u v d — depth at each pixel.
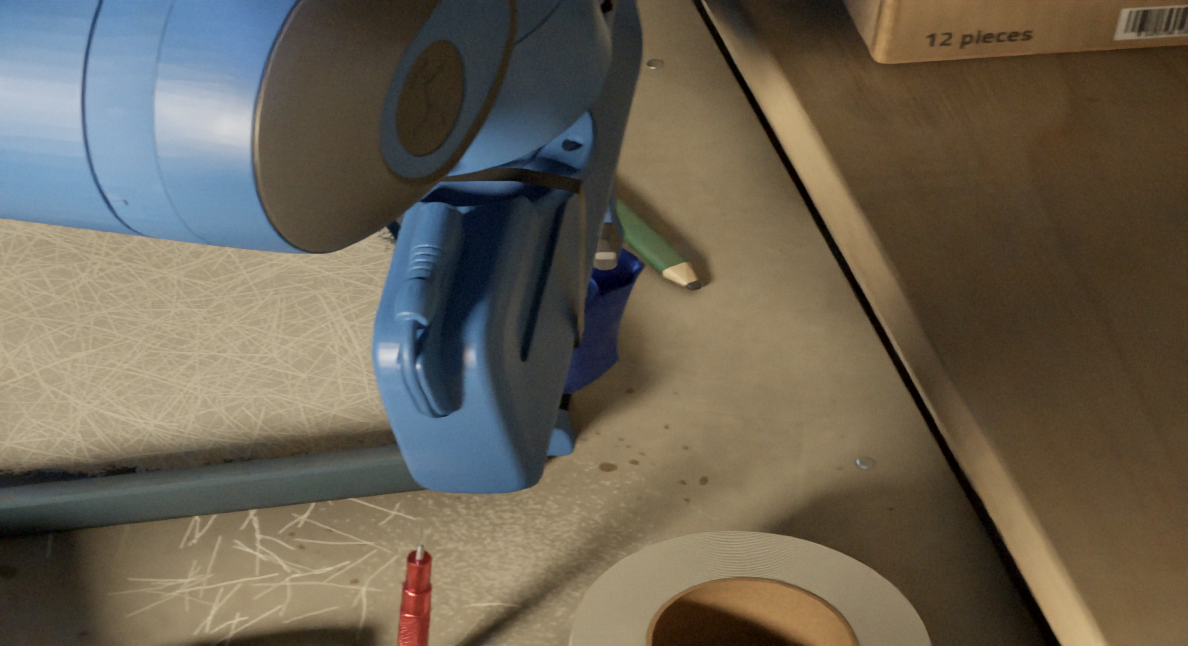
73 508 1.344
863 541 1.390
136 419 1.407
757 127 1.605
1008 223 0.873
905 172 0.886
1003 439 0.807
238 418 1.412
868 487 1.415
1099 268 0.861
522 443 0.958
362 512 1.381
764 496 1.406
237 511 1.375
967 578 1.377
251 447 1.398
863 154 0.891
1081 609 0.765
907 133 0.900
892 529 1.396
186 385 1.426
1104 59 0.934
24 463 1.381
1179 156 0.901
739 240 1.537
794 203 1.561
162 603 1.331
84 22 0.801
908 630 1.285
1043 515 0.787
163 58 0.792
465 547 1.369
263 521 1.372
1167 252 0.868
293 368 1.439
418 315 0.917
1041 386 0.823
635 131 1.596
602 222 1.037
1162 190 0.889
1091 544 0.781
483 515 1.385
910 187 0.881
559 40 0.912
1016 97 0.916
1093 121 0.911
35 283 1.468
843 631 1.286
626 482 1.407
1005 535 0.804
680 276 1.505
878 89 0.914
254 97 0.785
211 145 0.792
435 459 0.962
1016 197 0.882
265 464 1.352
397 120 0.808
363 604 1.340
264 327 1.458
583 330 1.017
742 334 1.486
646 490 1.404
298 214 0.805
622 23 1.055
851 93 0.912
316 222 0.810
